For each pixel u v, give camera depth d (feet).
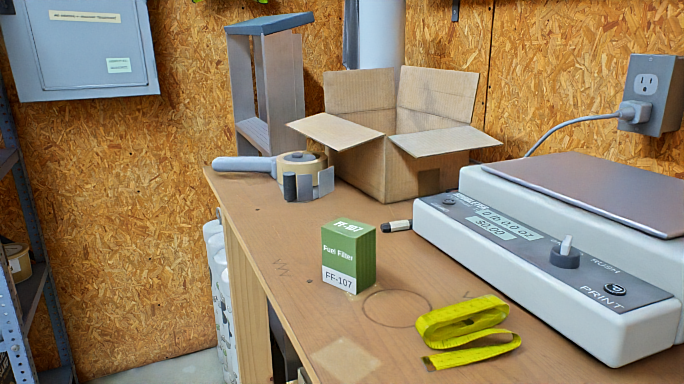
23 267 4.651
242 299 3.983
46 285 5.148
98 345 5.588
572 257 1.574
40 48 4.204
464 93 2.932
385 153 2.678
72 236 5.123
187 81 5.118
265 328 4.157
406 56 4.393
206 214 5.634
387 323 1.670
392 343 1.564
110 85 4.491
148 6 4.771
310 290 1.889
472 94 2.870
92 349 5.574
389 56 3.570
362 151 2.915
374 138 2.623
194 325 5.998
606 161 2.255
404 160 2.750
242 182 3.243
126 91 4.566
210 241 5.063
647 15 2.328
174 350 5.991
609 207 1.700
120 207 5.228
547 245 1.759
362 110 3.488
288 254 2.194
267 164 3.255
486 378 1.404
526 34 3.037
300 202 2.835
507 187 2.054
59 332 5.348
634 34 2.399
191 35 5.002
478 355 1.486
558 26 2.806
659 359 1.474
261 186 3.152
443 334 1.558
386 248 2.232
